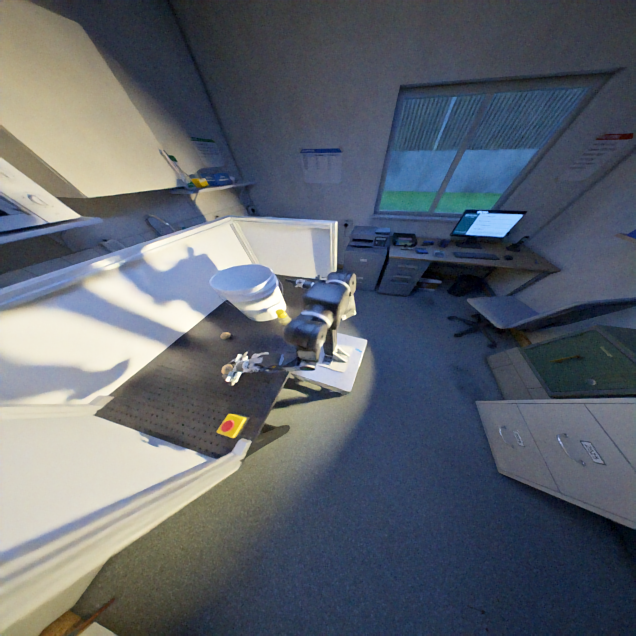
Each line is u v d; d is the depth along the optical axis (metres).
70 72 0.639
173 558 0.753
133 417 0.626
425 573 0.722
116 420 0.620
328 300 0.435
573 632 0.630
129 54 0.941
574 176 1.328
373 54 1.052
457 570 0.726
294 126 1.407
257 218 0.945
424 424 1.127
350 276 0.556
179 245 0.796
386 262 1.963
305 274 1.332
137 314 0.712
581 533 0.796
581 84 1.040
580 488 0.644
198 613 0.661
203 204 1.521
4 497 0.258
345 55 1.074
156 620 0.651
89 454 0.407
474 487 0.910
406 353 1.541
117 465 0.393
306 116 1.343
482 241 1.912
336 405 1.218
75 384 0.595
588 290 1.221
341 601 0.677
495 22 0.900
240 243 1.144
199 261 0.908
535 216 1.607
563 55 0.938
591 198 1.339
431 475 0.945
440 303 2.072
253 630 0.636
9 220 0.579
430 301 2.102
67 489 0.299
